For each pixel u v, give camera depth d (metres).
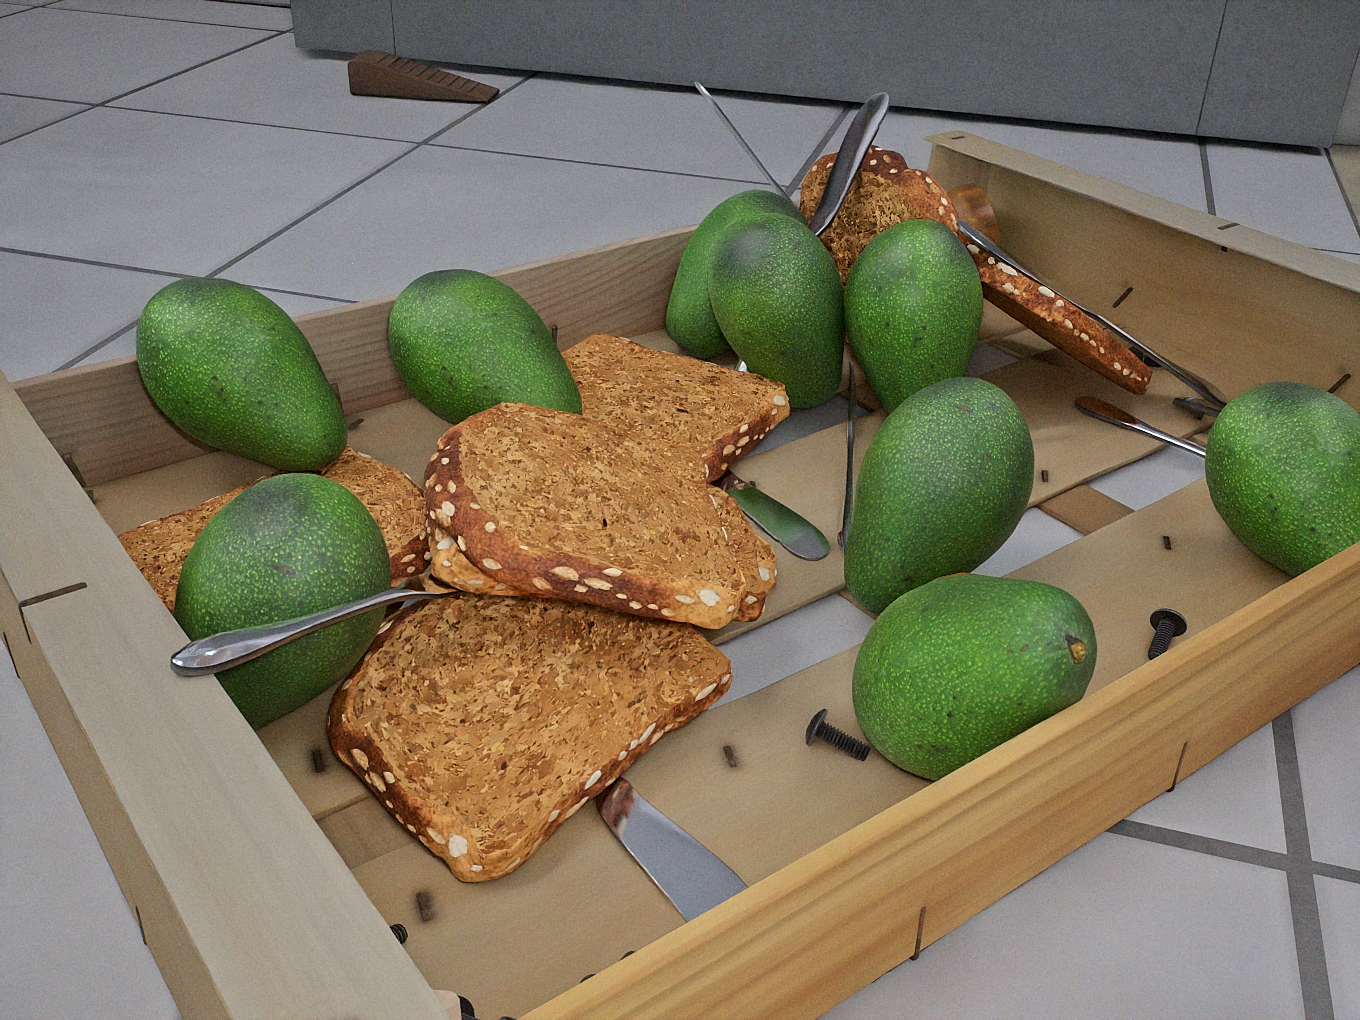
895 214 0.665
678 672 0.446
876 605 0.506
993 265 0.641
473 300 0.569
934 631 0.396
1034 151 1.066
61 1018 0.361
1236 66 1.052
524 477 0.463
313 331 0.614
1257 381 0.701
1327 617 0.459
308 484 0.415
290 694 0.421
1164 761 0.429
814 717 0.446
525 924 0.384
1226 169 1.038
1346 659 0.491
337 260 0.831
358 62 1.137
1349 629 0.478
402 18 1.218
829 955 0.350
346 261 0.830
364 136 1.059
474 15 1.198
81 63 1.224
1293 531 0.514
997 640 0.377
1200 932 0.396
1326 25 1.021
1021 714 0.379
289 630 0.383
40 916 0.390
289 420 0.543
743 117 1.128
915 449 0.488
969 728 0.390
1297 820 0.439
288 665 0.409
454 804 0.399
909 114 1.149
